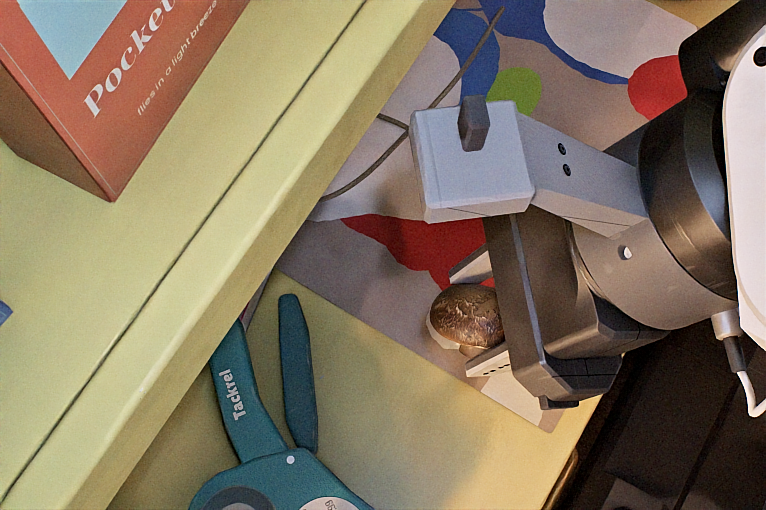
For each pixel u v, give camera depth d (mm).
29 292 284
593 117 814
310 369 706
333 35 315
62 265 287
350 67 310
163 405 296
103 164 275
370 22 316
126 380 275
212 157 299
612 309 398
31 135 262
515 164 287
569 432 723
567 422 726
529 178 286
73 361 277
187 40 289
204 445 722
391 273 767
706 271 339
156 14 264
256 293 759
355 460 717
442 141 289
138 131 286
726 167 304
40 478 265
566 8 854
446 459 717
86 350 278
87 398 273
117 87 262
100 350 278
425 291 761
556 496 823
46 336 280
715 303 356
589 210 323
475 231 779
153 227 291
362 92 314
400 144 807
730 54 343
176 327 280
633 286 364
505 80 828
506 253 445
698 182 326
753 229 291
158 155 300
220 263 287
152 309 282
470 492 708
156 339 279
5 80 221
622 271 363
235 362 705
